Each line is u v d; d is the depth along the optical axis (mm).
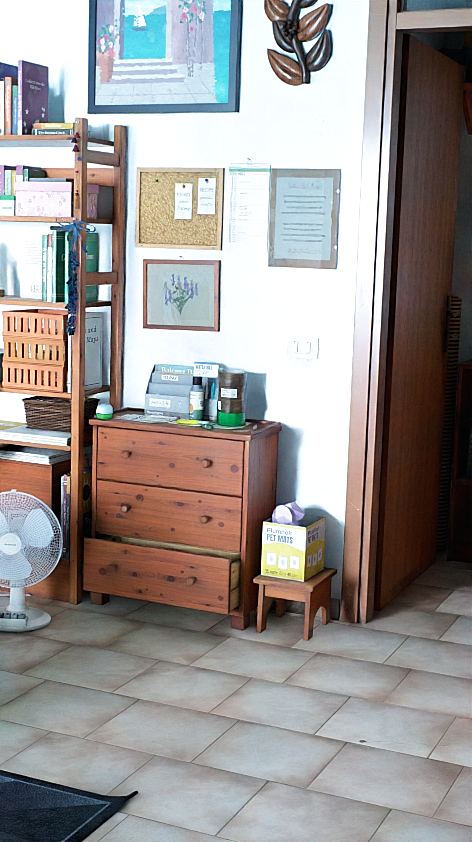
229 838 2810
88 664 3916
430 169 4634
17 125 4421
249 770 3174
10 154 4789
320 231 4289
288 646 4153
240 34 4322
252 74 4330
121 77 4519
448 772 3200
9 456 4587
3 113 4430
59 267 4422
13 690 3674
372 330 4267
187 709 3571
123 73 4513
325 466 4406
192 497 4316
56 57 4648
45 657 3968
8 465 4594
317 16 4168
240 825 2873
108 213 4642
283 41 4235
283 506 4284
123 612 4468
